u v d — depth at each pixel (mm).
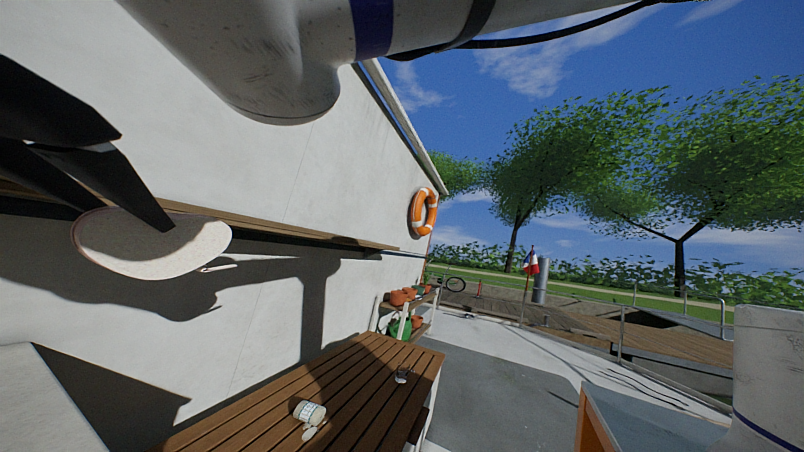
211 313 555
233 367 629
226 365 610
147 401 470
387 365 841
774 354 215
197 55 110
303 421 517
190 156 470
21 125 103
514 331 2565
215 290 555
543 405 1207
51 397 237
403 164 1463
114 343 413
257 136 588
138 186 161
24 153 144
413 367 853
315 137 764
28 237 320
